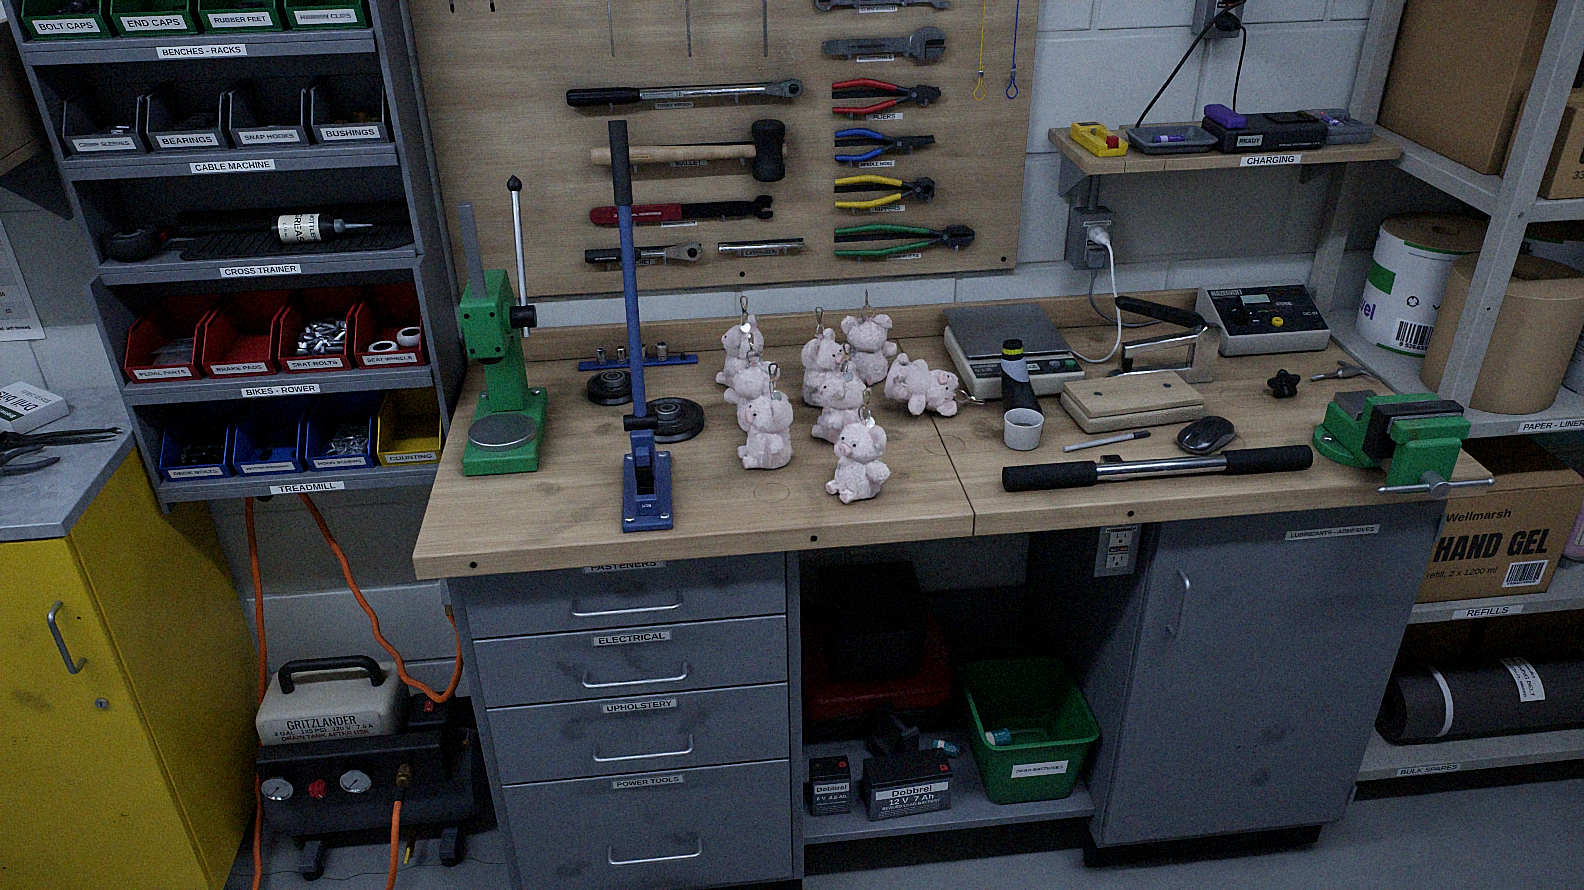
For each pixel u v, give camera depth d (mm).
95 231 1758
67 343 1978
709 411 1889
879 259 2047
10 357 1979
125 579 1818
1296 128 1811
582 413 1890
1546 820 2258
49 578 1685
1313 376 1934
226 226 1845
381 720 2073
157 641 1910
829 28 1837
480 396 1884
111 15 1587
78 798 1903
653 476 1620
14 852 1947
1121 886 2142
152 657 1889
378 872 2198
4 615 1709
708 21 1811
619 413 1888
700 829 1929
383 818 2164
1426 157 1825
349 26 1638
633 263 1566
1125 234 2094
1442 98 1821
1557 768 2373
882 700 2206
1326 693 1930
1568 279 1796
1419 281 1958
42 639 1737
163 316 1938
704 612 1697
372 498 2203
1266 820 2080
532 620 1670
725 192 1954
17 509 1668
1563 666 2247
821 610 2404
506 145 1874
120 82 1765
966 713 2185
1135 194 2057
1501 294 1697
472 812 2200
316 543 2236
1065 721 2155
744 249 1991
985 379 1872
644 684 1704
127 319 1840
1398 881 2141
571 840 1908
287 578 2269
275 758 2036
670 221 1969
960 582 2463
